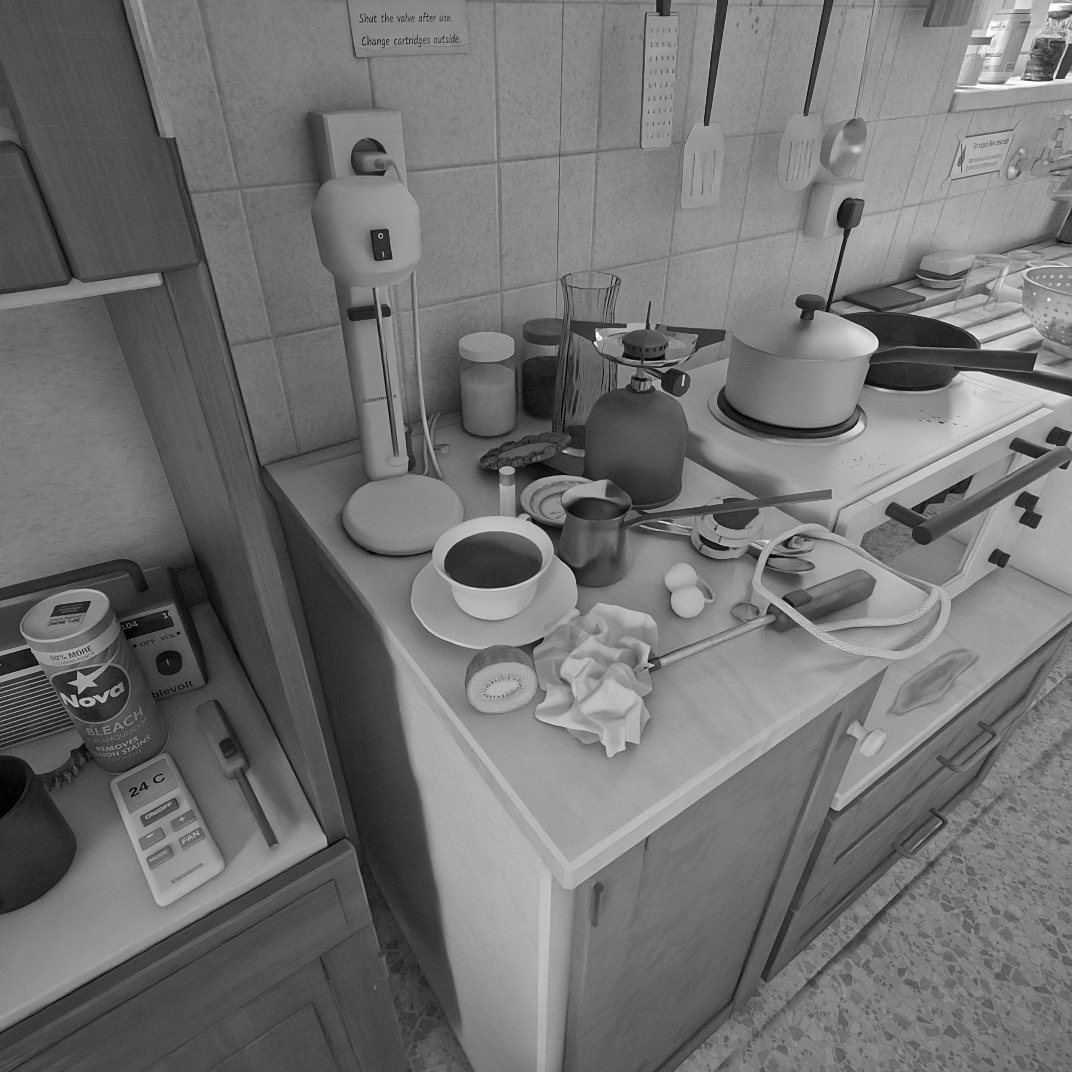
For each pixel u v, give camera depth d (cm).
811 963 122.6
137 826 62.5
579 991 62.5
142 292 43.4
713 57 88.2
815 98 108.5
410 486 77.7
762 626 60.8
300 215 74.4
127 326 58.3
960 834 142.3
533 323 92.6
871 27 100.1
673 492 79.0
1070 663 167.1
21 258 30.1
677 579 64.6
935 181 136.8
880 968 122.1
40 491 73.7
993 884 134.1
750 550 72.0
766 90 102.2
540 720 54.3
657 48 82.3
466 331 92.7
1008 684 106.8
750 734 53.3
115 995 54.9
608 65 86.3
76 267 31.4
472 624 61.7
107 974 55.4
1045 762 156.2
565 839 46.4
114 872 60.8
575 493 67.8
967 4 111.1
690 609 62.0
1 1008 52.6
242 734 72.5
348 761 111.4
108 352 71.2
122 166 30.6
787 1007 117.2
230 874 60.6
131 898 59.0
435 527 71.4
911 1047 112.9
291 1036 73.1
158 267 33.1
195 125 65.6
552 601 63.7
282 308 77.9
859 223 118.8
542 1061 72.2
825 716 64.3
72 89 28.5
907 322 109.8
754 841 72.9
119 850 62.4
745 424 89.7
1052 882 134.6
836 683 57.7
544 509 76.4
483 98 79.5
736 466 85.7
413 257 58.7
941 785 116.0
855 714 69.4
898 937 126.2
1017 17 133.0
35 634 59.1
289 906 61.8
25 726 70.1
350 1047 82.3
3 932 56.9
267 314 77.3
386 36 71.0
